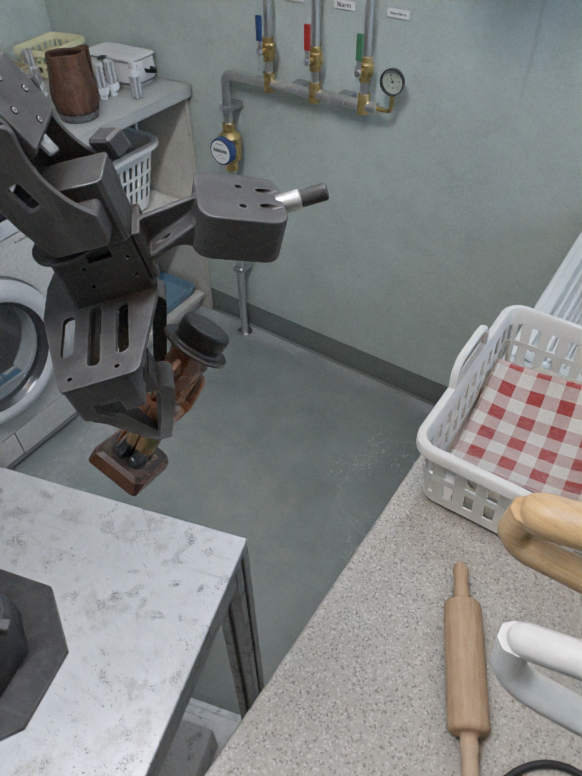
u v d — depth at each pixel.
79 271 0.320
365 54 1.497
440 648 0.683
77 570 0.754
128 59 1.854
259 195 0.328
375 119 1.658
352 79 1.626
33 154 0.263
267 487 1.932
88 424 2.124
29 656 0.671
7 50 2.043
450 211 1.697
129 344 0.310
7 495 0.833
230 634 0.922
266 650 1.572
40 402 1.963
